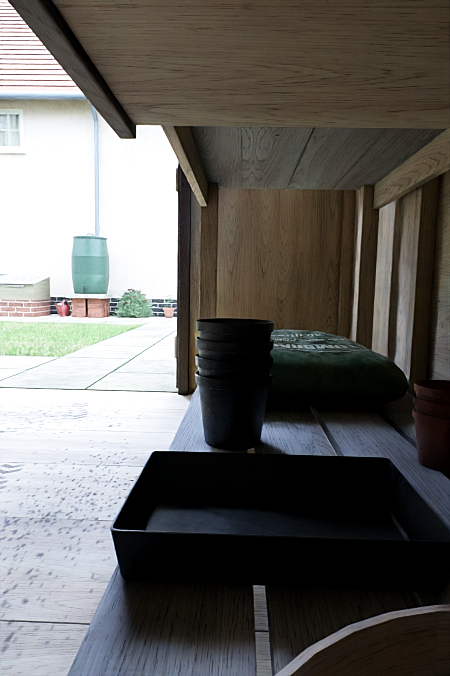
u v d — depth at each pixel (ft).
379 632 0.863
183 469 1.946
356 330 5.102
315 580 1.330
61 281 25.439
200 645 1.122
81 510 3.457
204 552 1.318
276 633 1.166
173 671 1.045
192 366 7.294
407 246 4.613
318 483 1.928
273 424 2.954
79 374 8.690
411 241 4.507
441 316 3.793
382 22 0.895
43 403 6.530
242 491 1.932
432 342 3.959
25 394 7.036
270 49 1.004
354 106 1.307
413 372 4.062
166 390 7.515
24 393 7.099
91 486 3.878
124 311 24.134
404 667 0.894
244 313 7.178
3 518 3.322
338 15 0.875
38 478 4.015
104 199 24.884
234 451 2.454
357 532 1.640
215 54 1.031
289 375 3.250
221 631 1.169
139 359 10.602
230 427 2.440
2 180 24.938
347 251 6.883
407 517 1.641
